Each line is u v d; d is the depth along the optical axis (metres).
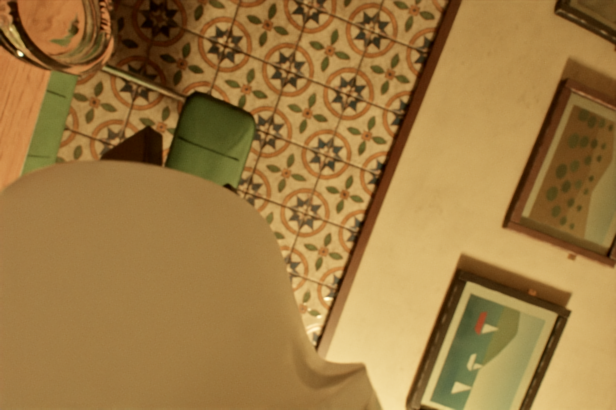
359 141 0.707
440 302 0.739
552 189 0.720
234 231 0.051
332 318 0.720
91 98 0.681
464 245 0.732
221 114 0.518
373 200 0.706
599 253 0.734
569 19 0.698
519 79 0.712
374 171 0.713
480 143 0.718
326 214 0.716
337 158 0.708
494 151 0.720
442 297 0.738
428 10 0.694
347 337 0.736
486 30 0.702
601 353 0.762
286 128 0.699
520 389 0.749
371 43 0.694
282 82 0.693
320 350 0.724
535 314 0.738
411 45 0.698
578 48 0.712
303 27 0.687
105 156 0.069
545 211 0.723
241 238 0.052
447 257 0.733
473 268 0.737
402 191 0.719
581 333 0.757
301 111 0.698
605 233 0.732
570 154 0.716
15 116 0.185
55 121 0.475
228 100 0.691
